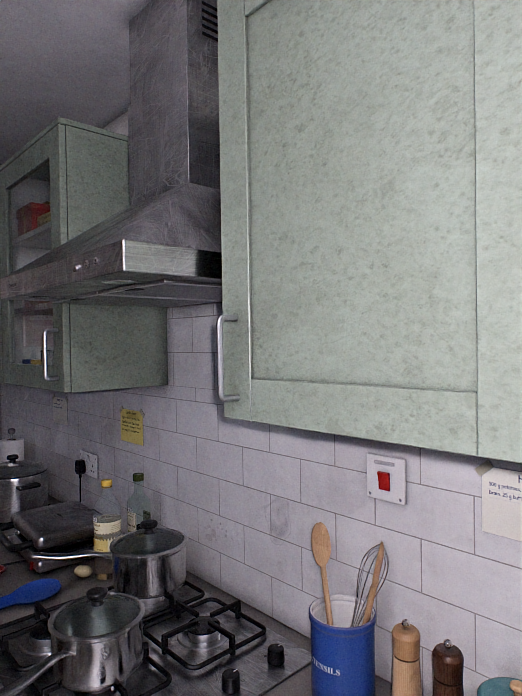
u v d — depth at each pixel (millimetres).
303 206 734
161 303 1345
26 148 1528
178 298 1212
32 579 1482
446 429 575
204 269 883
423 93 594
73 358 1377
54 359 1406
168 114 1122
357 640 918
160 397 1605
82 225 1393
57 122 1354
